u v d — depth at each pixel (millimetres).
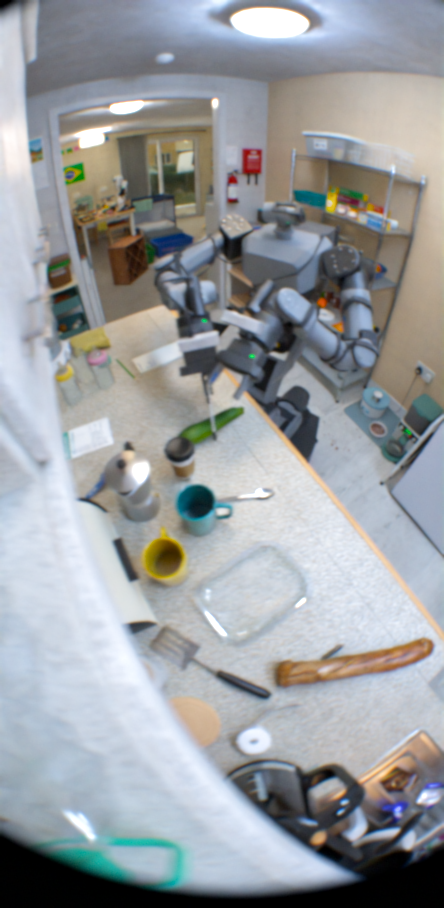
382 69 691
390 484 1730
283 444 806
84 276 2055
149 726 114
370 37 376
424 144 930
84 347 1036
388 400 2017
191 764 96
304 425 1810
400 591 542
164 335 1131
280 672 425
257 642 492
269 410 1254
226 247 1002
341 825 152
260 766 281
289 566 598
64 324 2138
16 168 301
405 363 1865
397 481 1742
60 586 154
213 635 502
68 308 1886
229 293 2791
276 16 320
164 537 543
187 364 754
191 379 966
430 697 360
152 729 112
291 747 332
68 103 966
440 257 1287
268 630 509
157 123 3428
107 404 896
